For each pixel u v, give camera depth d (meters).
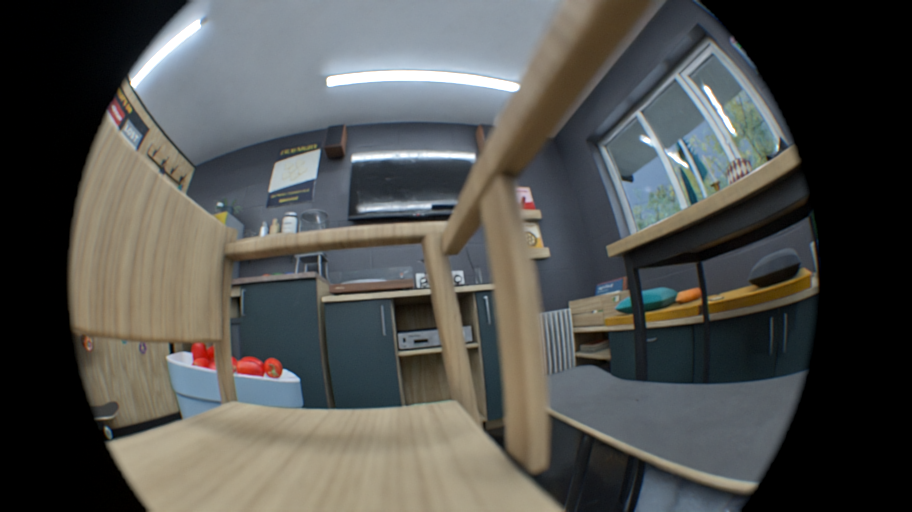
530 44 1.085
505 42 1.094
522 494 0.084
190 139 1.101
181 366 0.266
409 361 1.480
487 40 1.088
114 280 0.052
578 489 0.238
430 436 0.174
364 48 1.060
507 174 0.133
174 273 0.141
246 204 1.503
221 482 0.060
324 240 0.274
